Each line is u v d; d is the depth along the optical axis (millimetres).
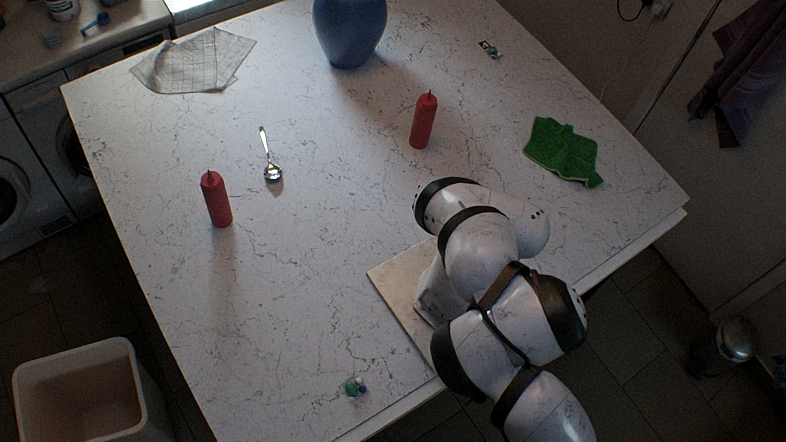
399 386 1221
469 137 1600
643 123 2339
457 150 1571
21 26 1668
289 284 1312
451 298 1214
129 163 1425
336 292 1316
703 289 2419
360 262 1363
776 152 1830
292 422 1153
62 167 2005
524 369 708
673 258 2512
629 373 2264
